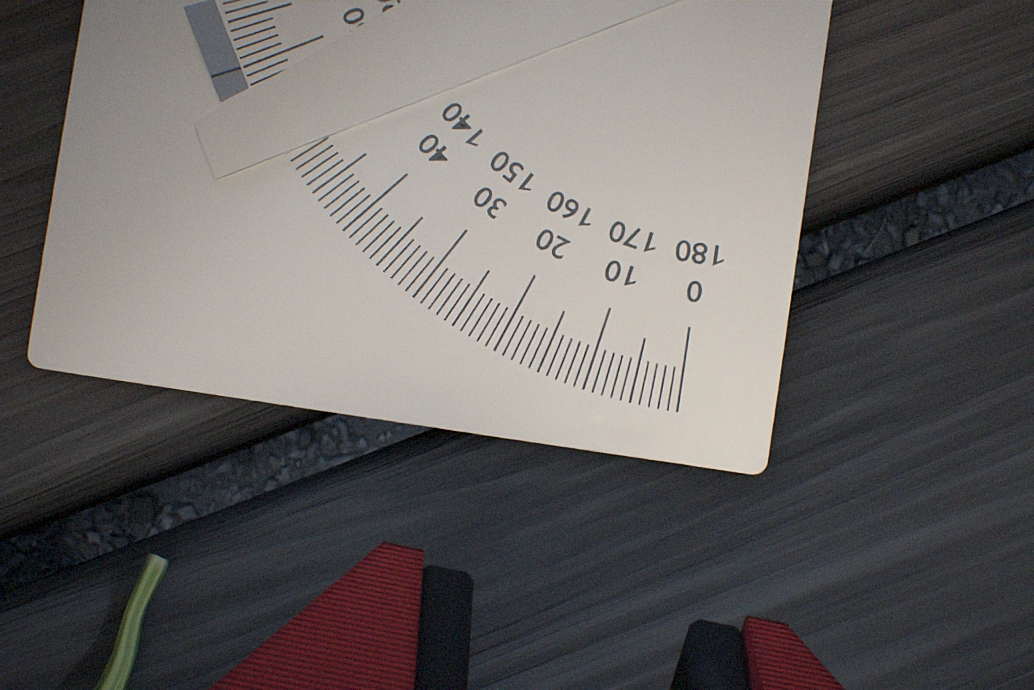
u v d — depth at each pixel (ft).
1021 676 0.768
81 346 0.755
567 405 0.761
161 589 0.757
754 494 0.767
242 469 3.205
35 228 0.761
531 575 0.763
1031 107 0.780
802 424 0.769
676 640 0.764
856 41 0.777
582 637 0.762
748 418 0.763
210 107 0.761
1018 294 0.775
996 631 0.769
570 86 0.766
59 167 0.757
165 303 0.757
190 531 0.765
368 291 0.760
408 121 0.763
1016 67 0.779
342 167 0.761
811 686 0.258
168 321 0.756
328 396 0.757
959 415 0.772
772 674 0.259
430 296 0.761
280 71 0.762
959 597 0.769
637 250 0.764
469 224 0.762
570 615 0.763
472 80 0.763
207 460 0.838
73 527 3.190
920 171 0.783
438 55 0.760
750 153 0.768
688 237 0.765
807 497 0.768
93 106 0.759
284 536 0.760
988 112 0.778
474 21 0.761
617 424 0.761
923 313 0.773
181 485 3.200
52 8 0.765
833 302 0.774
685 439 0.762
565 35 0.762
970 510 0.770
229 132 0.755
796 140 0.769
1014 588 0.770
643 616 0.764
